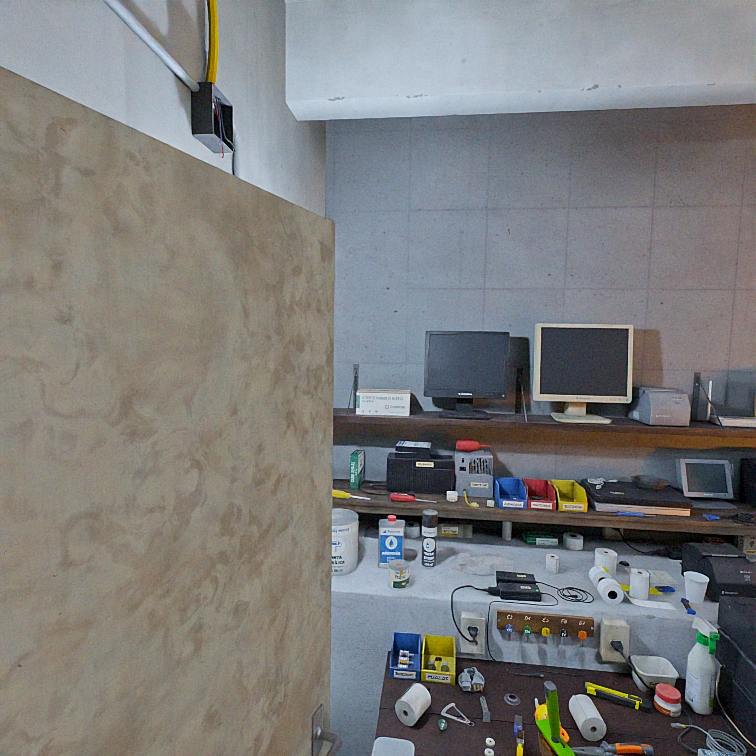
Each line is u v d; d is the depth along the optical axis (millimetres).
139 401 575
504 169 2030
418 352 2135
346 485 2126
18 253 447
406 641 1579
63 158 480
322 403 970
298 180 1723
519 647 1554
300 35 1536
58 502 493
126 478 564
